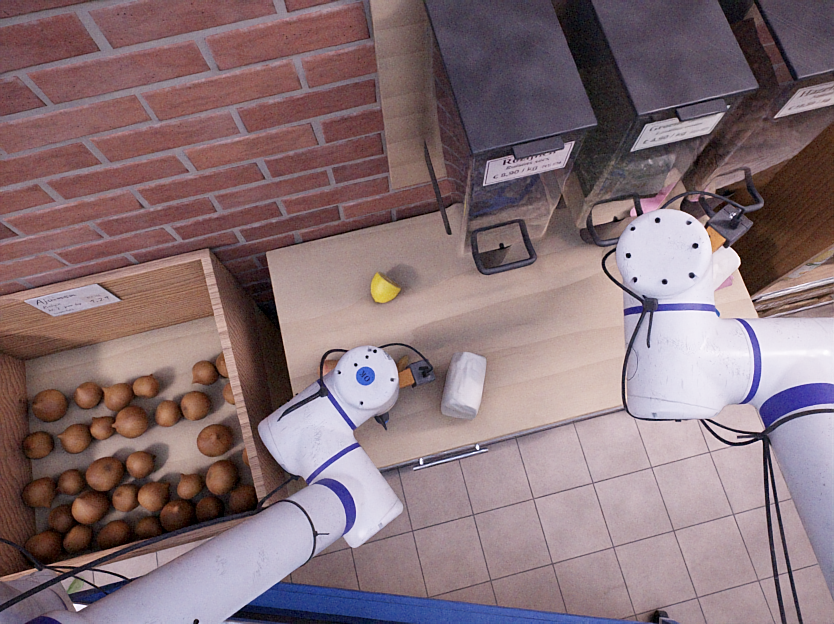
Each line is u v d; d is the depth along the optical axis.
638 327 0.690
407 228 1.392
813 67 0.736
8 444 1.437
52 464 1.506
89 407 1.517
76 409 1.544
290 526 0.778
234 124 0.975
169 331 1.600
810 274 1.645
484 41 0.752
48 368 1.575
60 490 1.447
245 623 1.180
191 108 0.914
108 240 1.208
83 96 0.840
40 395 1.493
